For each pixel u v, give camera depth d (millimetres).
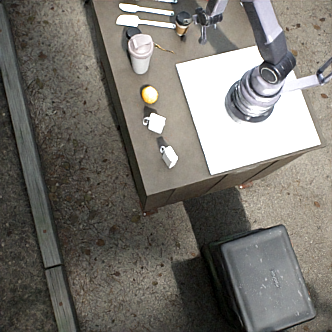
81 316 2314
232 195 2550
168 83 1649
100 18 1683
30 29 2664
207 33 1715
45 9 2705
